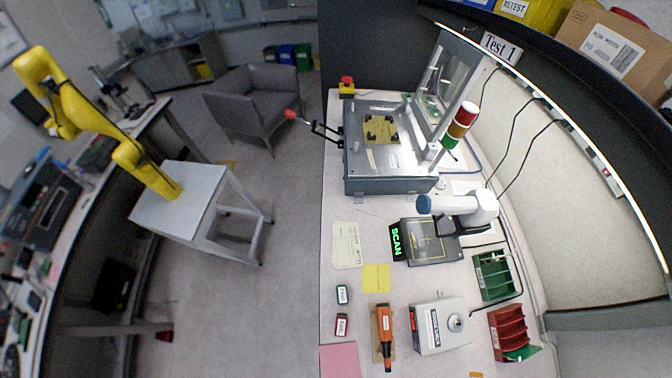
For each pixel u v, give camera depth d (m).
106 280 0.648
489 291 0.404
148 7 1.694
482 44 0.323
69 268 0.313
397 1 0.630
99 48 0.595
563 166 0.376
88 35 0.479
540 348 0.244
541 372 0.247
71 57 0.438
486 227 0.303
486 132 0.717
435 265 0.456
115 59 0.753
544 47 0.178
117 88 0.611
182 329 0.843
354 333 0.355
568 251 0.340
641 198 0.080
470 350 0.320
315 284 1.160
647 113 0.066
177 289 0.999
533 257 0.461
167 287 0.989
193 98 2.529
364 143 0.565
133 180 1.133
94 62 0.593
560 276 0.349
